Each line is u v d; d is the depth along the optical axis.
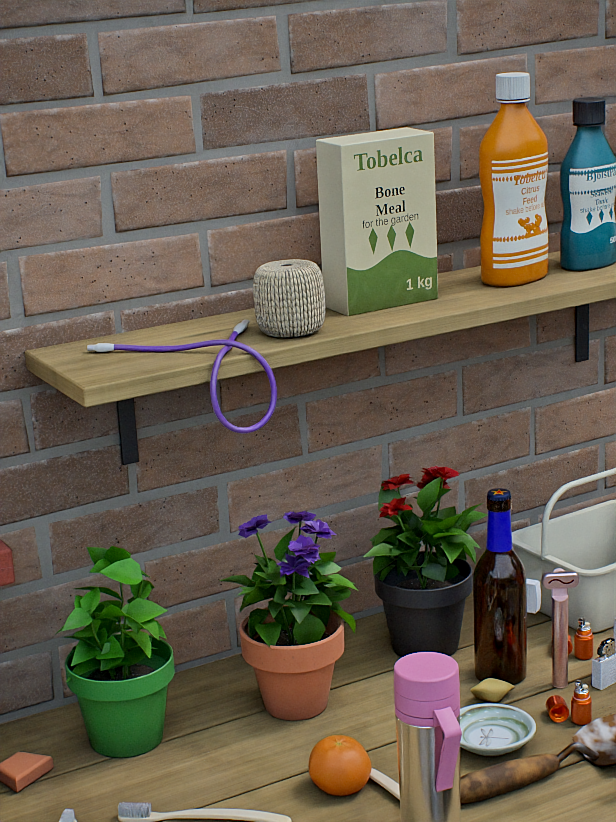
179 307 1.821
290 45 1.811
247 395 1.893
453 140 1.951
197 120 1.779
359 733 1.772
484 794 1.621
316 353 1.723
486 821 1.596
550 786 1.651
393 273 1.821
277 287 1.705
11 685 1.834
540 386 2.107
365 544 2.032
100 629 1.748
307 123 1.846
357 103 1.872
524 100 1.850
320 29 1.823
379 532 1.907
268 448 1.927
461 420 2.061
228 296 1.848
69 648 1.860
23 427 1.765
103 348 1.709
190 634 1.936
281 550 1.823
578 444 2.168
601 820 1.587
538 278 1.916
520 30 1.957
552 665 1.844
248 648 1.779
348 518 2.009
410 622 1.903
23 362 1.745
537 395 2.109
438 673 1.481
